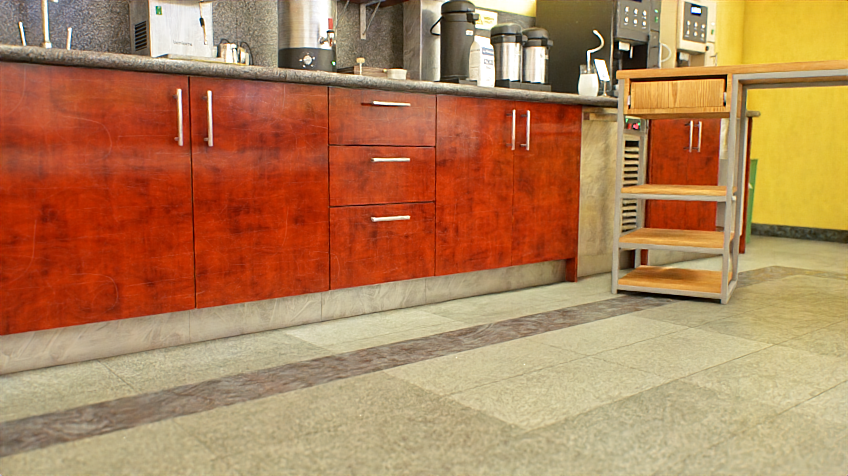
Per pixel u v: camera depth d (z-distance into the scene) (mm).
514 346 2318
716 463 1445
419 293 2938
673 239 3106
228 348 2276
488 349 2281
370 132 2639
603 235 3604
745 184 4502
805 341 2401
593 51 3679
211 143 2212
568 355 2218
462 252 2989
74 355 2112
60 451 1486
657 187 3219
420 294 2942
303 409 1737
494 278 3210
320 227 2539
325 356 2192
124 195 2104
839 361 2169
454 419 1677
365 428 1619
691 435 1589
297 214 2476
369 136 2638
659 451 1502
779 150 5426
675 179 3965
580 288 3332
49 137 1964
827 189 5181
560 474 1392
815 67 2748
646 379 1985
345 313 2714
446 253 2932
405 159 2699
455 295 3068
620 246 3169
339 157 2563
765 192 5529
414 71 3314
